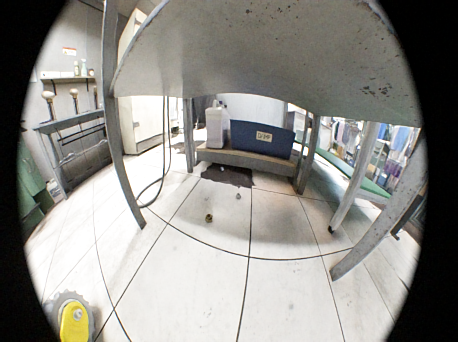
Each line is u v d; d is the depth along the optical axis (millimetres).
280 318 85
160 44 60
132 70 75
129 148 1037
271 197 447
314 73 72
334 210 286
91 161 514
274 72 142
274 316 94
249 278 185
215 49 103
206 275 194
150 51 63
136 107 786
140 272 144
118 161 159
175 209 373
